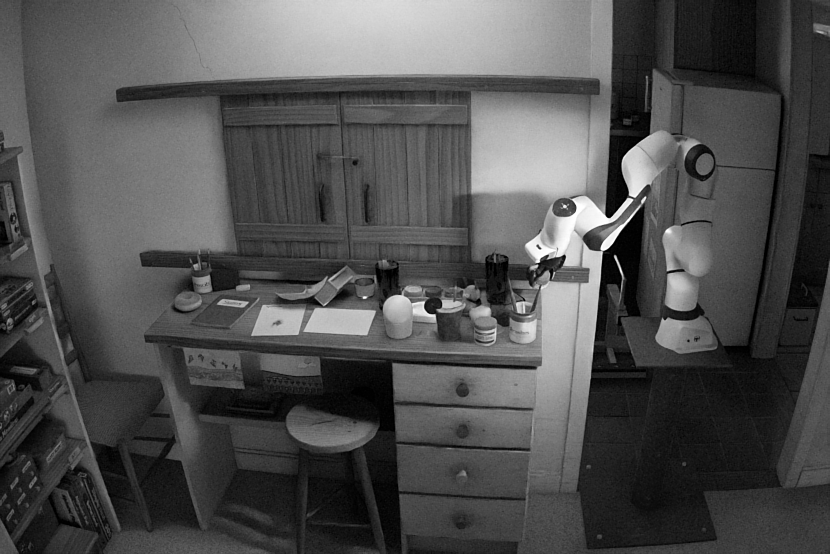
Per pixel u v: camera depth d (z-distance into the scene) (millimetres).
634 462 2937
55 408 2358
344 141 2318
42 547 2169
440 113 2227
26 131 2470
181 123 2399
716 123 3250
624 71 4955
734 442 3014
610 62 2106
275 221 2470
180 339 2222
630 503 2704
